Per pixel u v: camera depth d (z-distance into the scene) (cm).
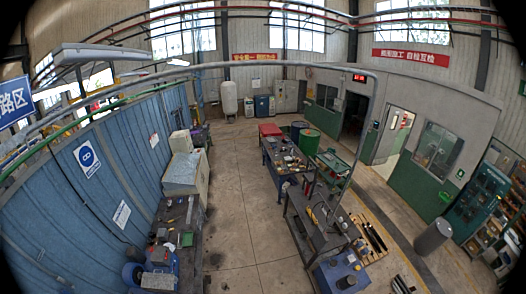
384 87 298.0
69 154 64.0
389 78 274.4
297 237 229.1
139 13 359.2
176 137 296.3
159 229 161.8
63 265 31.4
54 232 35.5
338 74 464.5
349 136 599.5
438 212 177.5
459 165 136.4
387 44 503.1
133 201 149.4
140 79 40.1
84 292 36.8
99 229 83.2
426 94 189.8
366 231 214.3
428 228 154.1
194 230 179.1
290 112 866.8
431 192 200.9
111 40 394.5
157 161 238.8
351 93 721.4
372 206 280.3
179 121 383.0
